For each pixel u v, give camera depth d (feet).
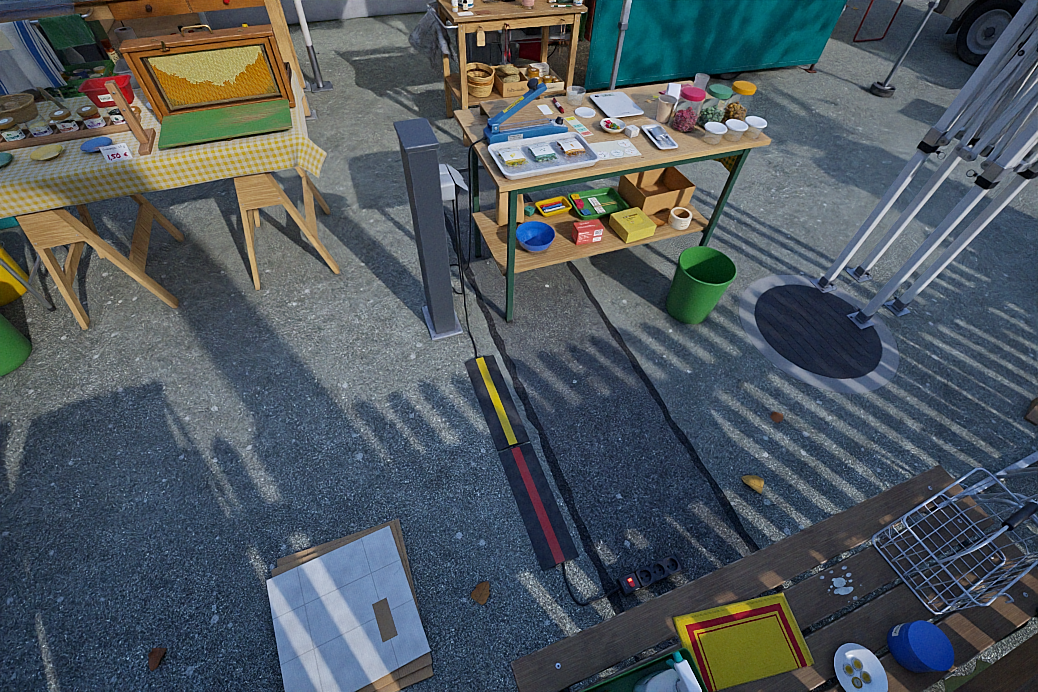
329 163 10.027
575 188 9.729
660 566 5.076
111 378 6.429
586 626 4.765
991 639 3.506
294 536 5.216
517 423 6.196
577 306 7.598
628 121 6.300
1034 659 2.958
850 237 9.043
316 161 6.189
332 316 7.288
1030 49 4.833
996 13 14.563
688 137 6.081
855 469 5.957
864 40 16.400
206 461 5.727
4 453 5.673
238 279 7.731
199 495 5.459
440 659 4.541
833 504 5.656
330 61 13.474
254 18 14.904
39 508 5.276
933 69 15.066
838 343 7.297
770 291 7.980
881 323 7.606
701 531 5.405
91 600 4.718
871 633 3.523
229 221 8.683
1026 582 3.775
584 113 6.355
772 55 13.246
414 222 5.817
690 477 5.820
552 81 10.489
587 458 5.937
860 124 12.182
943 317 7.754
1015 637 4.774
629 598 4.939
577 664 3.354
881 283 8.232
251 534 5.209
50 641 4.471
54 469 5.576
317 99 11.917
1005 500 4.980
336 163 10.035
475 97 10.074
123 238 8.295
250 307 7.349
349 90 12.295
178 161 5.544
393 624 4.647
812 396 6.651
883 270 8.459
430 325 7.189
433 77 12.963
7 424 5.923
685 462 5.945
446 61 10.471
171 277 7.711
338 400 6.345
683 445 6.092
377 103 11.864
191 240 8.313
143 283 6.774
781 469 5.928
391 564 5.001
